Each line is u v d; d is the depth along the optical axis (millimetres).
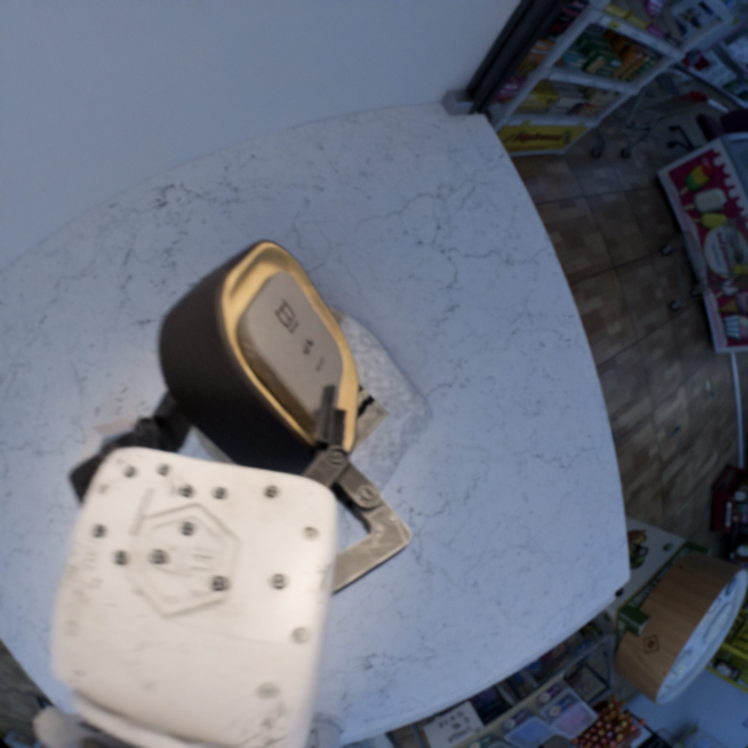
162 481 106
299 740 58
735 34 1333
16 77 120
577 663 872
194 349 142
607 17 501
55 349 369
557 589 516
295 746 56
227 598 82
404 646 456
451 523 476
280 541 101
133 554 83
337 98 416
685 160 1430
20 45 94
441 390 478
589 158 1620
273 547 98
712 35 1560
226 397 147
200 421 157
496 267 502
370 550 123
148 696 51
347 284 457
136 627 66
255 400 148
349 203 461
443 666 468
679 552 883
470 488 483
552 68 793
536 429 508
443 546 473
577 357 528
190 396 149
